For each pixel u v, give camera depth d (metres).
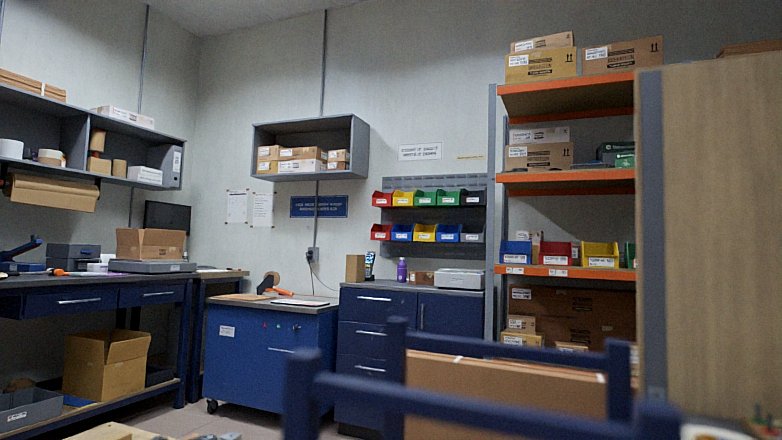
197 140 3.783
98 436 1.416
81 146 2.657
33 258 2.655
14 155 2.318
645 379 0.867
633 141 2.230
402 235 2.707
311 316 2.463
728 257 0.836
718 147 0.858
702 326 0.843
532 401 1.159
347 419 2.429
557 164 2.316
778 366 0.793
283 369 2.507
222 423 2.594
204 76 3.817
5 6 2.520
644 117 0.909
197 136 3.787
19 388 2.396
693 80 0.885
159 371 2.716
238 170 3.567
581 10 2.605
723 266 0.838
